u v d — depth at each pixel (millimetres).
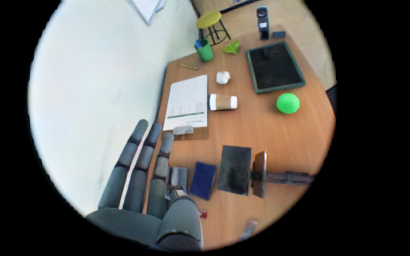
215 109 532
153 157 582
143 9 838
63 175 317
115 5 635
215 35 2114
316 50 1185
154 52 881
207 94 618
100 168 423
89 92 449
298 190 300
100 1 551
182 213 75
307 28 1360
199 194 410
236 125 486
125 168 134
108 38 566
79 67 431
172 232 58
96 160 418
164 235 57
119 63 599
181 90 712
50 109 330
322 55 1126
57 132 335
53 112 336
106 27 565
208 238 337
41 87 315
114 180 113
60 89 365
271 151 389
